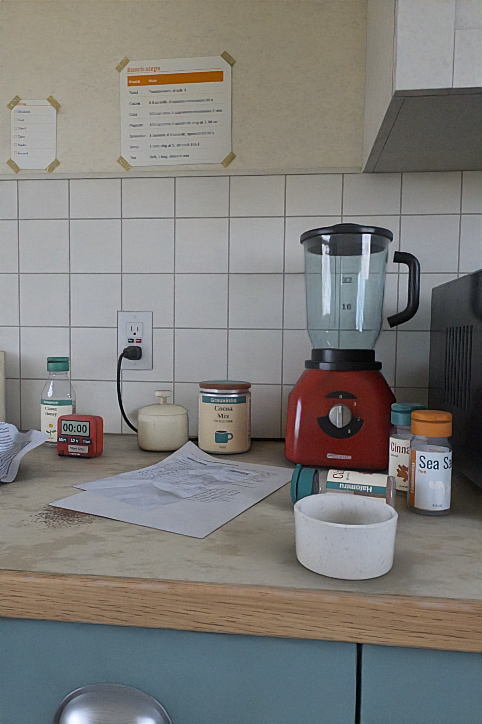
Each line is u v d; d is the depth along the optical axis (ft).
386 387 2.543
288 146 3.202
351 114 3.151
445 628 1.246
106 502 1.968
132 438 3.257
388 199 3.143
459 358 2.384
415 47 2.103
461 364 2.350
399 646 1.266
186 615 1.315
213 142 3.245
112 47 3.285
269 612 1.291
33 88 3.355
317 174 3.180
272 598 1.288
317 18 3.141
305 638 1.287
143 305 3.345
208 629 1.311
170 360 3.347
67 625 1.422
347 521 1.612
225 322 3.294
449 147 2.719
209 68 3.222
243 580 1.353
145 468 2.483
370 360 2.638
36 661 1.438
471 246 3.107
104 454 2.798
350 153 3.164
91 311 3.385
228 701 1.384
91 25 3.291
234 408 2.815
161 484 2.215
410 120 2.395
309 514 1.581
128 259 3.338
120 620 1.335
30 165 3.381
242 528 1.725
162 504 1.953
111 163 3.328
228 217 3.254
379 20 2.573
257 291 3.260
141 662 1.405
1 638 1.445
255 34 3.185
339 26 3.130
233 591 1.302
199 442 2.910
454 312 2.475
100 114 3.317
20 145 3.381
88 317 3.389
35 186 3.377
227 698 1.384
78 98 3.327
